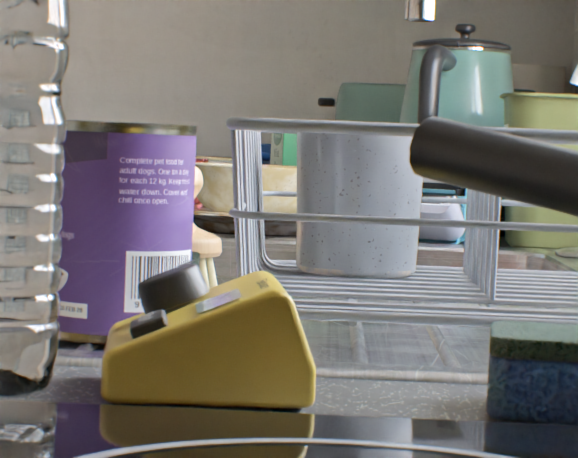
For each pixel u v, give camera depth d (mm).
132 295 818
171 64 2639
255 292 626
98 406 589
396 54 2630
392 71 2632
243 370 616
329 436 549
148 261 820
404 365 758
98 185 814
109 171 813
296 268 1051
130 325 631
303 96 2638
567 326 677
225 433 546
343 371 726
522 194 547
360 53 2632
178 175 828
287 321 616
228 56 2637
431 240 1751
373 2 2627
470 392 700
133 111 2645
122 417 568
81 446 513
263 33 2633
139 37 2638
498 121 1912
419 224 786
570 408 625
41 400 633
